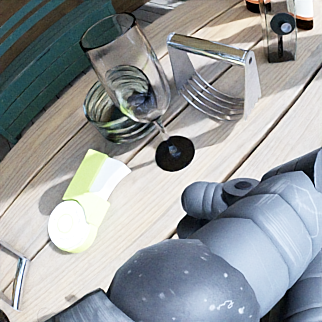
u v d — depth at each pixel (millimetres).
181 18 541
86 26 1708
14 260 369
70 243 326
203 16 524
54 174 427
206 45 282
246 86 286
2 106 1595
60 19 1814
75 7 1910
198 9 545
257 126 358
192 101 422
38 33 1830
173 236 321
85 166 373
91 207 337
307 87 364
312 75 375
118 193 372
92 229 342
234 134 362
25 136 505
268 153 335
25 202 419
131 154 399
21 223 401
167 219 333
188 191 93
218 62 439
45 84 1773
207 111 394
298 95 372
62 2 1781
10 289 342
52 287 328
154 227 333
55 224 347
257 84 314
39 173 440
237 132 362
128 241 333
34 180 436
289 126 343
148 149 392
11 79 1560
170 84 444
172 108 417
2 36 1563
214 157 355
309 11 375
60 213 353
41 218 392
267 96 376
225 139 363
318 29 419
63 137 462
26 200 421
